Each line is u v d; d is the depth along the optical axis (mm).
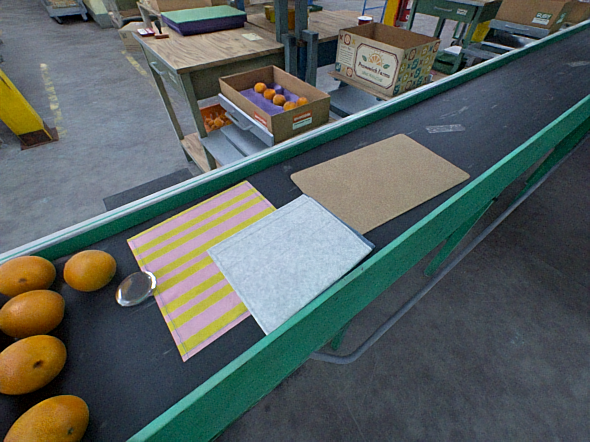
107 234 560
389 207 613
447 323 1222
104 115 2523
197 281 482
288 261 504
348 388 1045
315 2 6480
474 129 865
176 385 374
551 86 1110
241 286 468
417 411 998
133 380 378
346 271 495
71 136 2266
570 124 938
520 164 763
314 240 540
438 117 919
